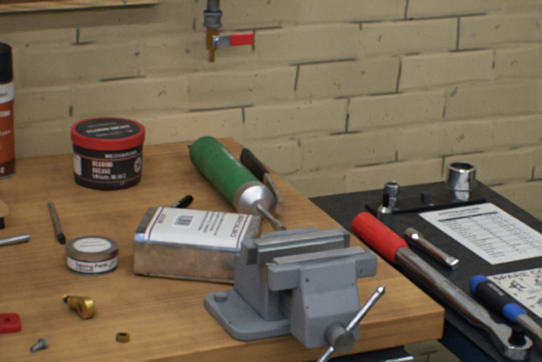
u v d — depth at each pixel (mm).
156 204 2407
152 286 2126
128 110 2628
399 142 2898
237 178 2382
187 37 2631
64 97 2568
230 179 2392
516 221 2541
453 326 2164
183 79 2654
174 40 2622
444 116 2924
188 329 2009
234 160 2449
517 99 2987
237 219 2188
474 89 2934
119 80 2602
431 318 2111
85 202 2397
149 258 2135
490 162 3010
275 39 2707
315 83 2774
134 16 2574
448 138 2946
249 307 2048
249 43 2601
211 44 2590
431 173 2956
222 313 2026
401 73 2848
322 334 1913
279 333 2002
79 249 2147
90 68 2571
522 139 3026
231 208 2410
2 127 2436
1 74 2406
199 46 2646
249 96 2723
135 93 2623
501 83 2957
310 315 1897
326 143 2827
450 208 2579
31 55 2517
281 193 2483
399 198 2608
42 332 1976
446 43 2870
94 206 2384
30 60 2519
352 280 1925
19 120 2546
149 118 2650
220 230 2148
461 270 2342
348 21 2761
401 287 2172
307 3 2711
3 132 2440
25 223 2305
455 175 2582
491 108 2967
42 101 2553
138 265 2141
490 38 2910
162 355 1940
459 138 2957
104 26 2557
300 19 2716
